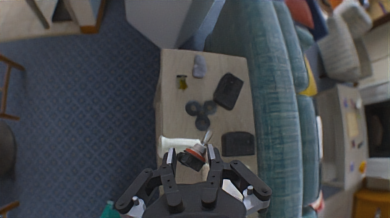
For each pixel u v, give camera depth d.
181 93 0.534
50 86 1.034
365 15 1.384
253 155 0.580
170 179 0.148
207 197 0.121
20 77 0.946
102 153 1.102
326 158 1.618
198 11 0.982
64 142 1.021
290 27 0.658
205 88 0.562
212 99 0.561
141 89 1.261
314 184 0.562
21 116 0.921
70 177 0.995
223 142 0.532
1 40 0.885
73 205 0.963
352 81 1.955
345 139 1.329
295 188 0.523
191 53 0.567
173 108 0.518
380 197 1.554
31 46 1.000
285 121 0.552
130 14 1.176
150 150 1.214
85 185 1.022
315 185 0.563
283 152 0.536
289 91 0.577
